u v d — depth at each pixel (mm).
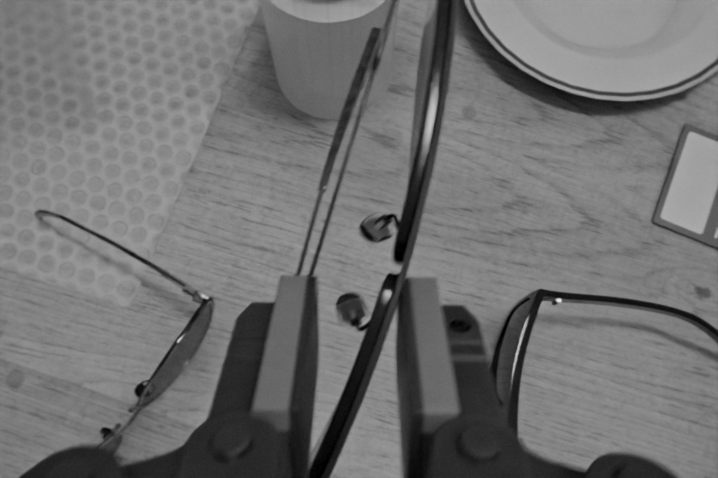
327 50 316
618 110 394
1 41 400
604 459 80
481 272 365
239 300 358
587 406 345
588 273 366
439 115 109
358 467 335
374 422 341
